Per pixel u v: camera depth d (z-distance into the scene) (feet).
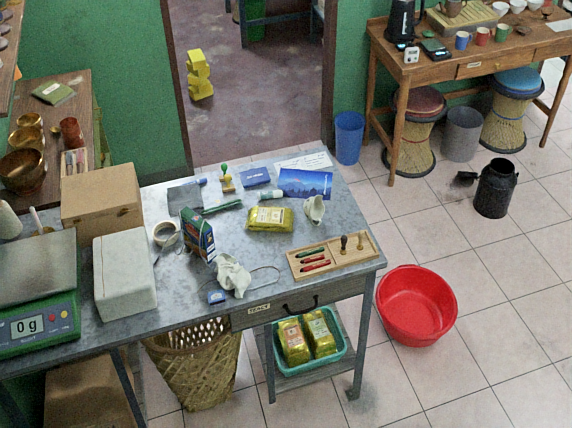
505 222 9.796
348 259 5.551
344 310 8.469
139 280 4.982
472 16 9.638
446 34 9.478
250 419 7.240
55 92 7.843
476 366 7.766
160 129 9.763
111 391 6.097
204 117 12.207
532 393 7.468
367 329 6.419
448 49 9.225
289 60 13.983
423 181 10.606
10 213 5.691
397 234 9.608
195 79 12.329
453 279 8.884
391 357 7.879
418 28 9.780
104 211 5.519
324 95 10.725
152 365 7.820
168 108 9.560
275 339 7.213
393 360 7.845
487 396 7.442
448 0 9.465
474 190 10.409
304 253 5.560
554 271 8.985
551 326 8.230
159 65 9.021
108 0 8.132
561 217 9.874
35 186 6.284
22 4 7.304
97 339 4.927
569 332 8.153
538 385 7.551
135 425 6.249
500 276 8.920
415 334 7.596
